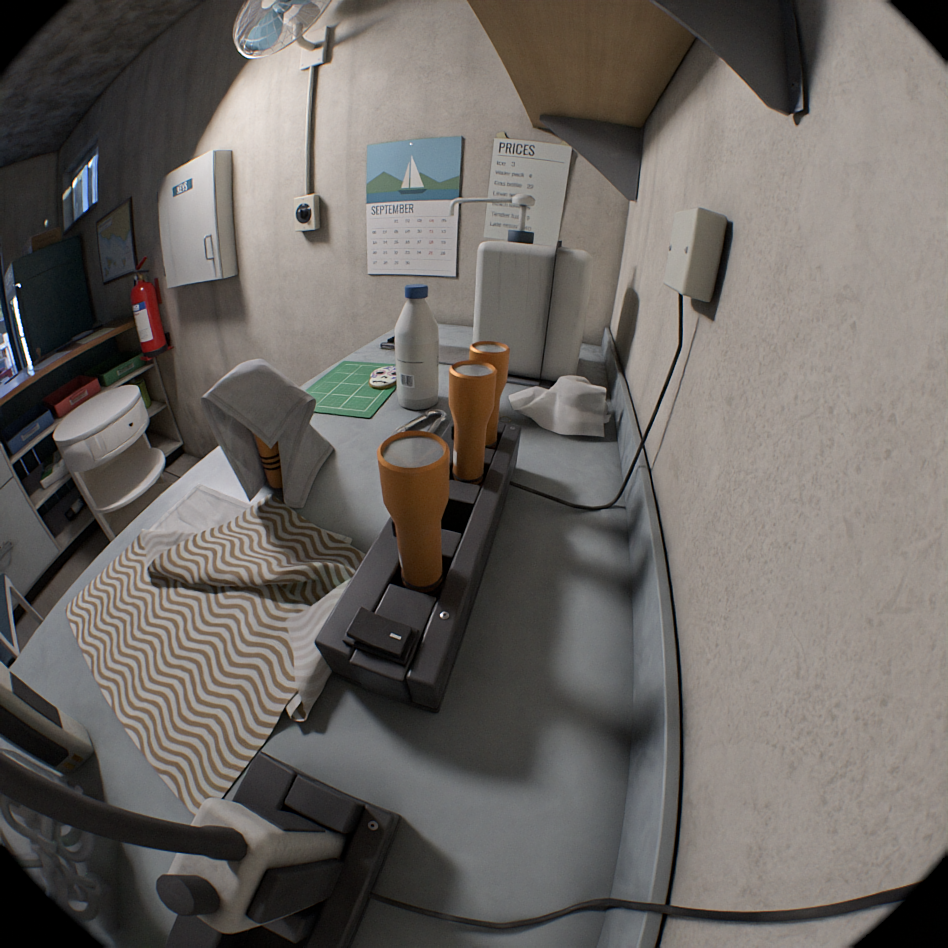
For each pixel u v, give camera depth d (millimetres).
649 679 221
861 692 59
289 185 918
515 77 415
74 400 1082
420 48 602
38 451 1078
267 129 798
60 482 1020
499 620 302
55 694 133
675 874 90
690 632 211
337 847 114
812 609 103
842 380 105
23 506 772
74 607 216
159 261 1181
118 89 566
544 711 234
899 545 63
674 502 307
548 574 346
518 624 299
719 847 79
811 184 104
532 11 208
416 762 197
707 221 221
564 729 221
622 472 486
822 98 64
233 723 192
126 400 1111
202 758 160
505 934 91
